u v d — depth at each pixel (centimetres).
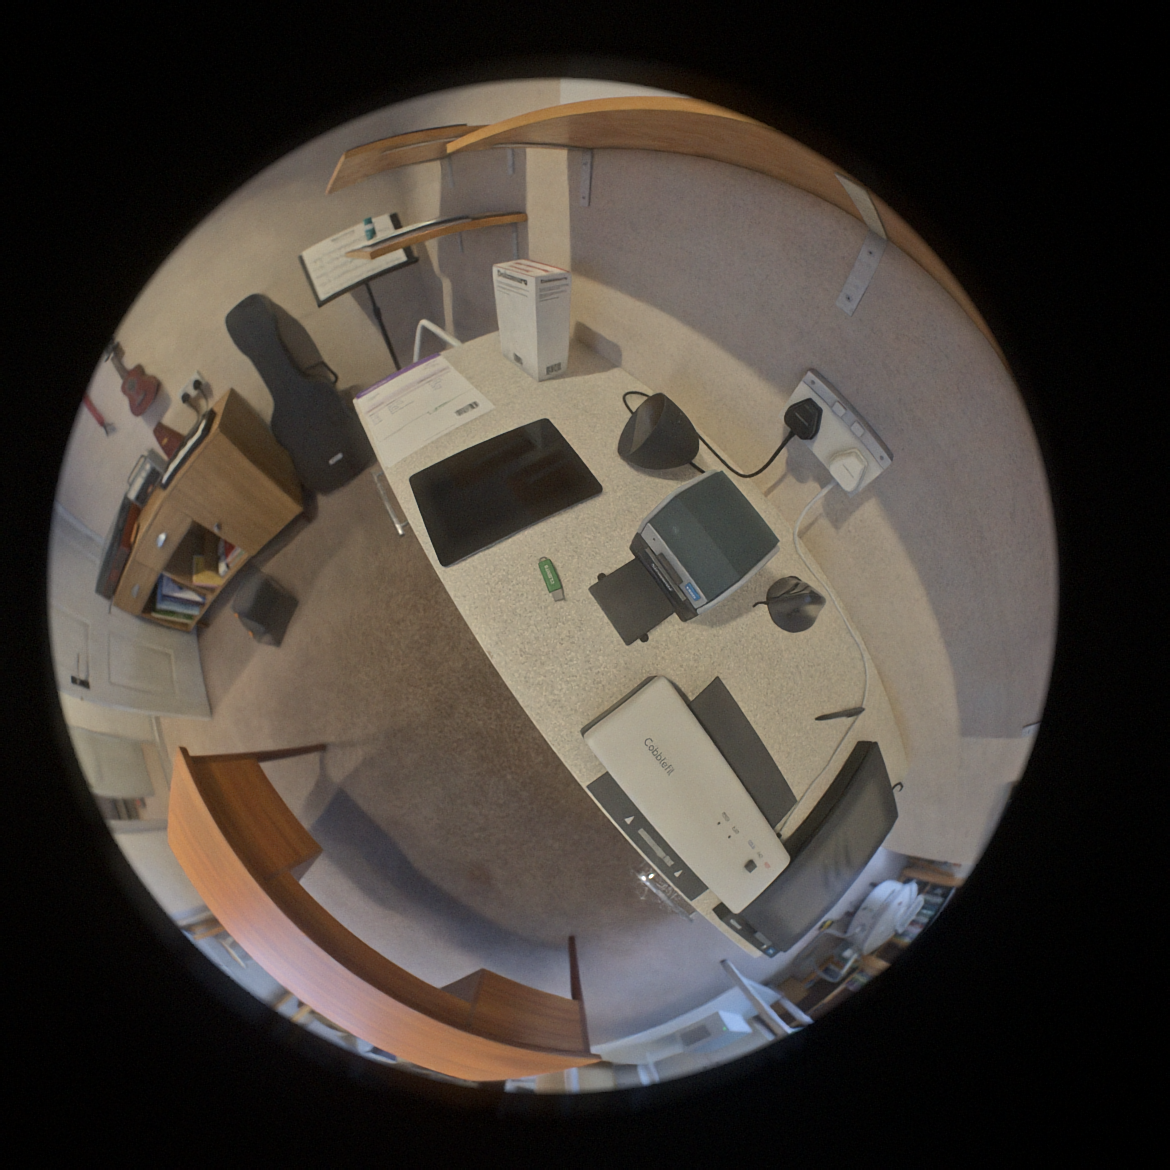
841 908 50.5
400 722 100.5
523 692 33.8
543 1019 21.0
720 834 22.6
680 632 36.0
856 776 24.1
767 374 29.2
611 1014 42.5
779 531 40.8
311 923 22.7
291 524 127.5
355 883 73.7
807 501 35.8
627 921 73.0
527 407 47.6
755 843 21.8
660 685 28.3
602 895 78.7
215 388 57.3
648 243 25.6
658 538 31.0
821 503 33.6
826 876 18.4
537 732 100.9
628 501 41.6
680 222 18.9
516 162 18.4
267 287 41.4
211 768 35.9
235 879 18.5
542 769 96.7
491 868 82.9
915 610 23.1
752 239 14.5
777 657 34.7
